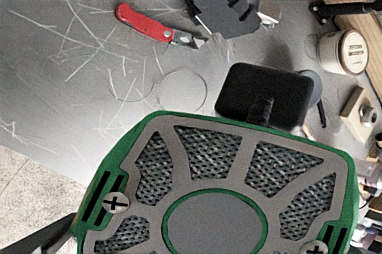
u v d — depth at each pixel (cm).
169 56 45.6
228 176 9.0
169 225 8.8
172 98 47.5
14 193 120.2
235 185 8.9
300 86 18.1
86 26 38.0
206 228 8.7
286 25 57.1
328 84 68.3
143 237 8.9
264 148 9.2
